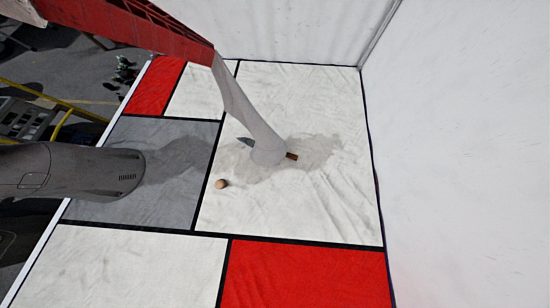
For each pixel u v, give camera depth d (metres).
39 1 0.063
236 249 0.439
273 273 0.419
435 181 0.315
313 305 0.394
